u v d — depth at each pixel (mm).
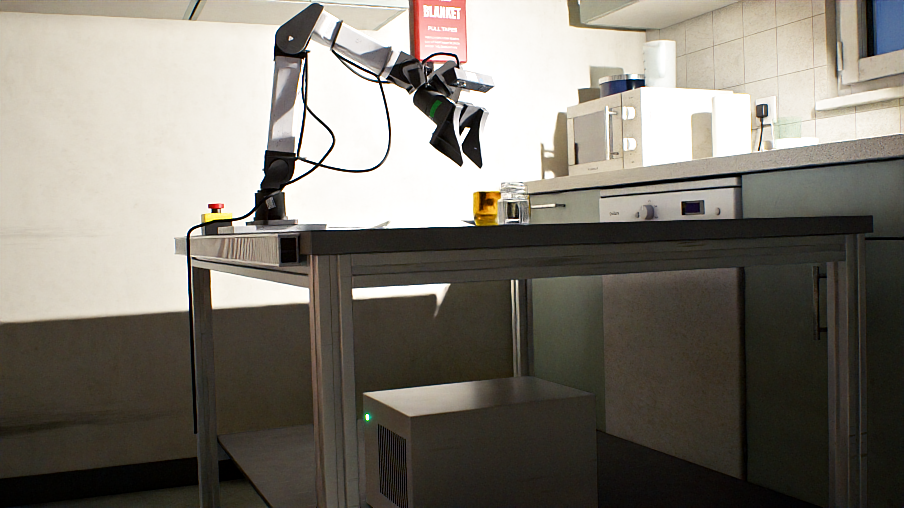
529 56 3175
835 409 1584
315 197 2884
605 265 1348
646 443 2426
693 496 1712
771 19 2748
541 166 3199
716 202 2117
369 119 2950
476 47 3095
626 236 1351
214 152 2759
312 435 2335
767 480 2010
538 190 2884
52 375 2586
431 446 1517
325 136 2894
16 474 2551
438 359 3056
